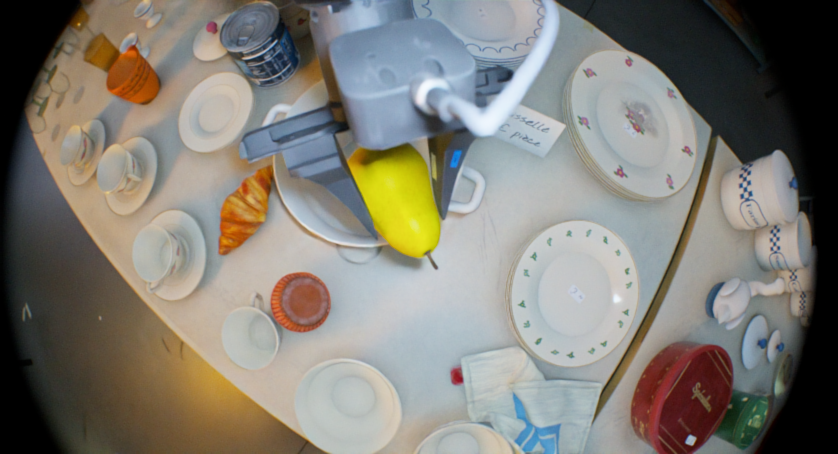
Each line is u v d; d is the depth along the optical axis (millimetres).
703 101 1282
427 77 107
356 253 490
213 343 480
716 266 484
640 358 473
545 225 492
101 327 1211
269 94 511
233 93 493
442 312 483
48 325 1209
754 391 459
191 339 481
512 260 488
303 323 411
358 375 464
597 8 1320
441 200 252
